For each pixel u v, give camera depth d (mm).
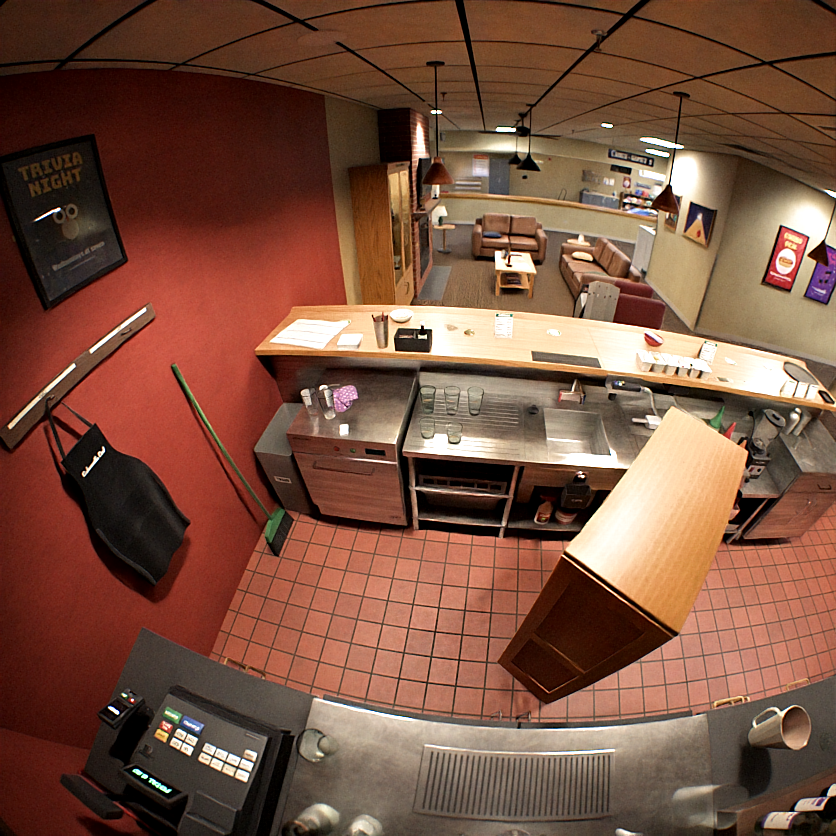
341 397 2081
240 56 1005
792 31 318
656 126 2778
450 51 1336
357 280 3877
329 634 1870
